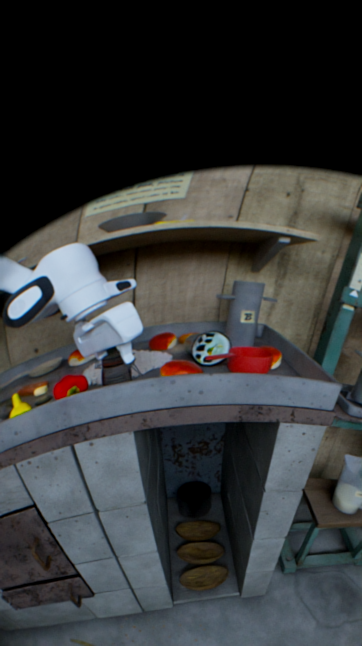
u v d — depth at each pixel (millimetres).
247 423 717
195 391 380
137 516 624
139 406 373
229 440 1005
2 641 893
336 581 1307
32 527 504
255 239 285
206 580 1135
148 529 678
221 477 1320
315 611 1222
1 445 299
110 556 721
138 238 167
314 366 466
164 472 1189
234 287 425
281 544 891
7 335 303
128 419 388
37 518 489
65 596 809
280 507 728
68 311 178
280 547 906
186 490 1313
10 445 312
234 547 1173
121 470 489
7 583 630
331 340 545
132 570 819
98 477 483
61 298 147
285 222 239
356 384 734
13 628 917
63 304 160
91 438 392
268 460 590
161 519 951
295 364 542
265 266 434
